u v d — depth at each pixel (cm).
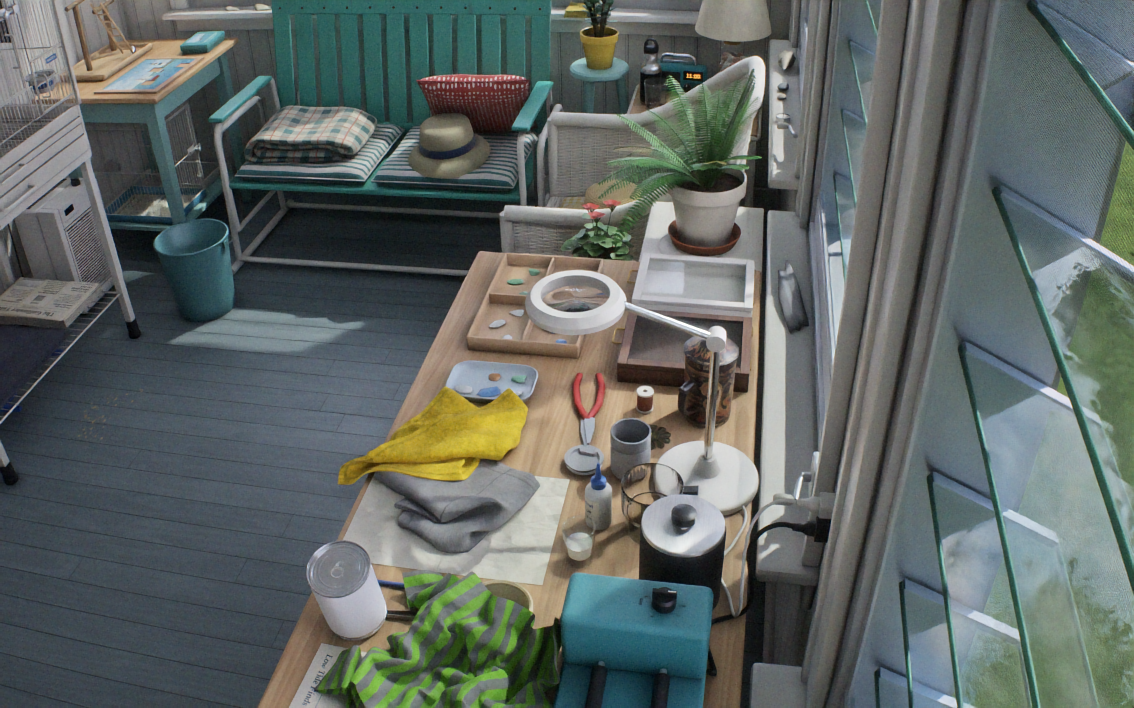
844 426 118.4
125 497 255.8
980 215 65.3
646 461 147.2
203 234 329.8
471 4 335.2
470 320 185.8
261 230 376.2
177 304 324.8
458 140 315.3
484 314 186.2
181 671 209.7
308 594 228.2
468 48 341.6
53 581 231.0
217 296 321.9
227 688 206.2
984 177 70.4
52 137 264.2
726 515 142.6
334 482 259.8
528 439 157.6
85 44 331.5
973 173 68.4
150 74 332.7
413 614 129.0
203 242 331.2
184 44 349.8
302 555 238.4
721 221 210.6
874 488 91.7
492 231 369.3
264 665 211.4
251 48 377.1
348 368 301.3
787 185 229.2
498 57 341.0
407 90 376.4
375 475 149.8
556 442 156.9
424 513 141.6
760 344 305.8
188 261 309.4
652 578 124.2
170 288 343.3
